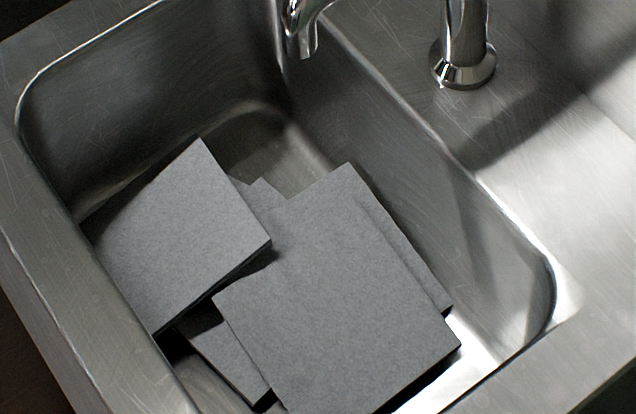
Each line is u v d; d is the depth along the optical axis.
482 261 0.832
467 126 0.823
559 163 0.800
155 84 0.952
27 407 1.498
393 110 0.850
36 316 0.853
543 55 0.855
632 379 0.724
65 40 0.895
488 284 0.840
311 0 0.714
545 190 0.788
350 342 0.868
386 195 0.923
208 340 0.885
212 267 0.887
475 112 0.829
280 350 0.862
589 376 0.708
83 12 0.911
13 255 0.788
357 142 0.926
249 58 0.988
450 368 0.871
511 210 0.780
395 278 0.893
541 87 0.839
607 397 0.714
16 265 0.796
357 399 0.848
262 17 0.955
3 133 0.847
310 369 0.856
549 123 0.820
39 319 0.844
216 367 0.871
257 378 0.864
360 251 0.902
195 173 0.944
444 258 0.883
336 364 0.859
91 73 0.905
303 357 0.861
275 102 1.013
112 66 0.914
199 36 0.952
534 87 0.839
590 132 0.813
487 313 0.861
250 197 0.955
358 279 0.891
